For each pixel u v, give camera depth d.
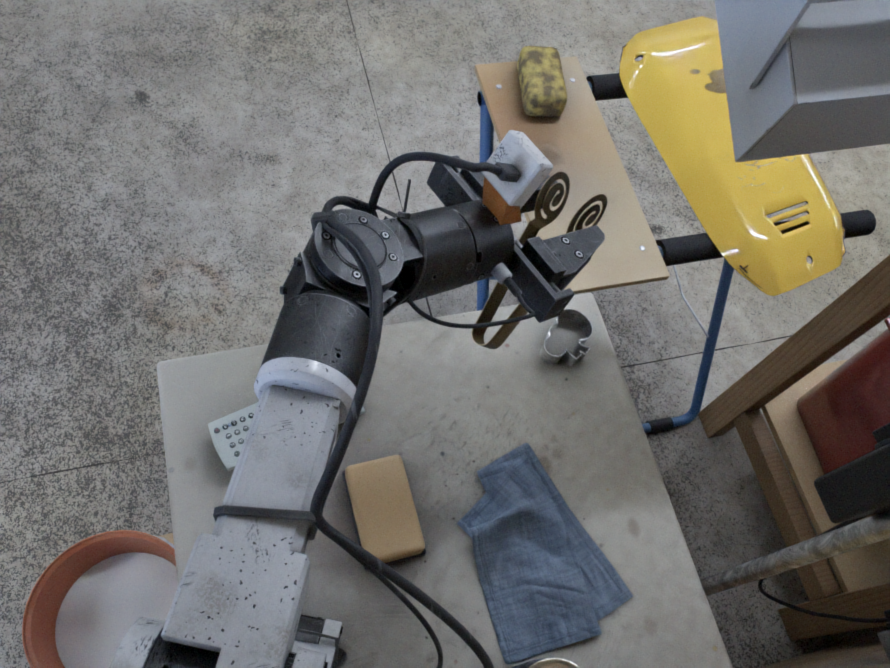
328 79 2.261
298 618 0.372
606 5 2.577
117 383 1.760
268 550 0.360
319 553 0.781
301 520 0.373
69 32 2.208
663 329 2.028
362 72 2.292
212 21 2.302
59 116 2.071
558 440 0.873
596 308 0.960
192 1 2.328
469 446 0.855
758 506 1.839
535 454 0.860
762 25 0.616
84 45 2.194
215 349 1.830
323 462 0.395
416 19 2.424
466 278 0.521
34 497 1.624
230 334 1.853
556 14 2.523
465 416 0.871
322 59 2.294
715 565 1.759
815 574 1.585
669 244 1.179
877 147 2.448
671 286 2.094
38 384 1.734
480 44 2.413
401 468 0.800
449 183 0.572
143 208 1.978
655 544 0.833
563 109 1.243
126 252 1.914
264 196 2.045
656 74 1.290
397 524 0.773
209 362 0.858
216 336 1.846
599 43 2.489
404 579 0.391
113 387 1.754
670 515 0.851
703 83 1.289
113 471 1.670
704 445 1.892
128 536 1.141
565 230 1.160
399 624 0.761
